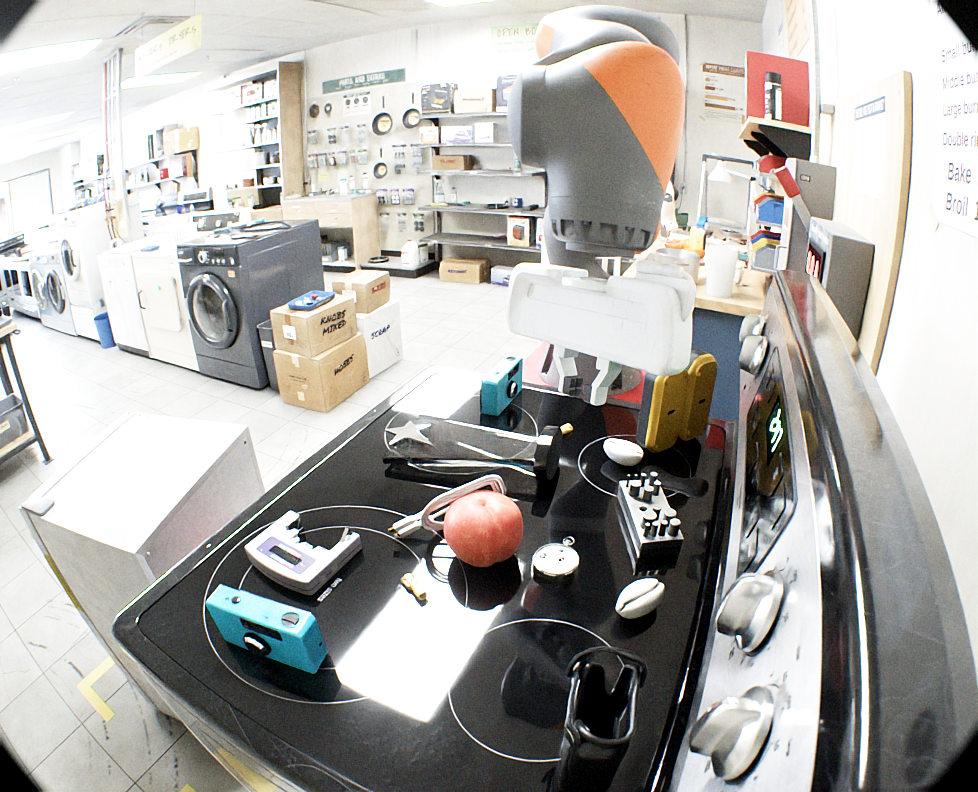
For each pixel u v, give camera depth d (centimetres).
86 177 773.7
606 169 40.4
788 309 53.3
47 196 841.4
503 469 72.7
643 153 39.7
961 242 44.4
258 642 41.3
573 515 63.7
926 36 43.2
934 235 53.4
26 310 539.8
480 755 35.9
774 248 192.6
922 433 54.0
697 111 407.1
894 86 59.2
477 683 42.6
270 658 43.5
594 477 70.6
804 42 149.3
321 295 310.1
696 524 61.0
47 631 140.3
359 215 562.6
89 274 394.8
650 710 38.9
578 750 28.1
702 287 210.7
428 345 391.9
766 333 63.2
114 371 364.7
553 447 68.9
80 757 98.3
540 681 42.7
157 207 599.6
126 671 112.7
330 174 594.8
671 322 40.7
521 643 46.8
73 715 111.7
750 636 25.2
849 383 34.6
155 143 659.3
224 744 39.3
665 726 37.1
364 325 326.0
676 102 38.5
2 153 571.7
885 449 26.2
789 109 159.9
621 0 353.4
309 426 289.1
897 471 24.0
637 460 70.8
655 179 41.3
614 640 46.5
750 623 25.5
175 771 106.0
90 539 81.4
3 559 168.0
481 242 514.6
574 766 29.3
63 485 95.0
